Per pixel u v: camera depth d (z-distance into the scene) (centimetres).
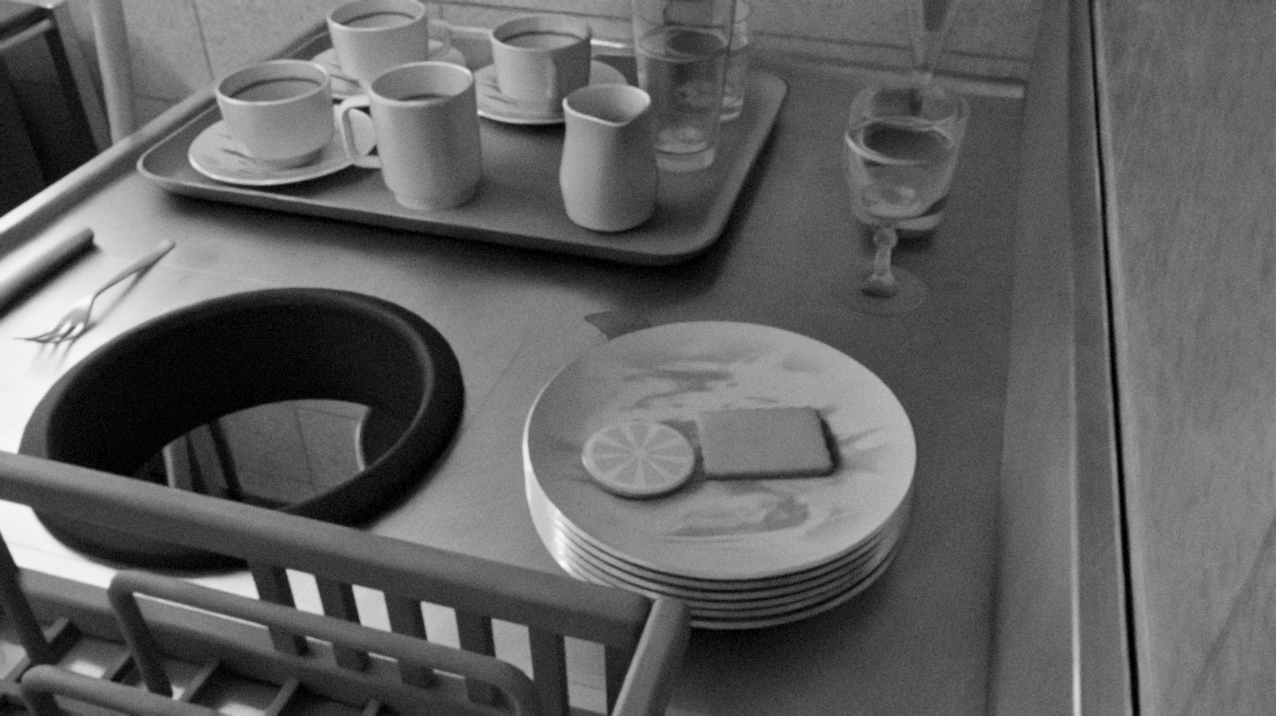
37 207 81.6
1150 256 38.0
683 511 51.9
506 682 38.4
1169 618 27.6
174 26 125.7
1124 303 41.4
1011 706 40.1
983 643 50.3
